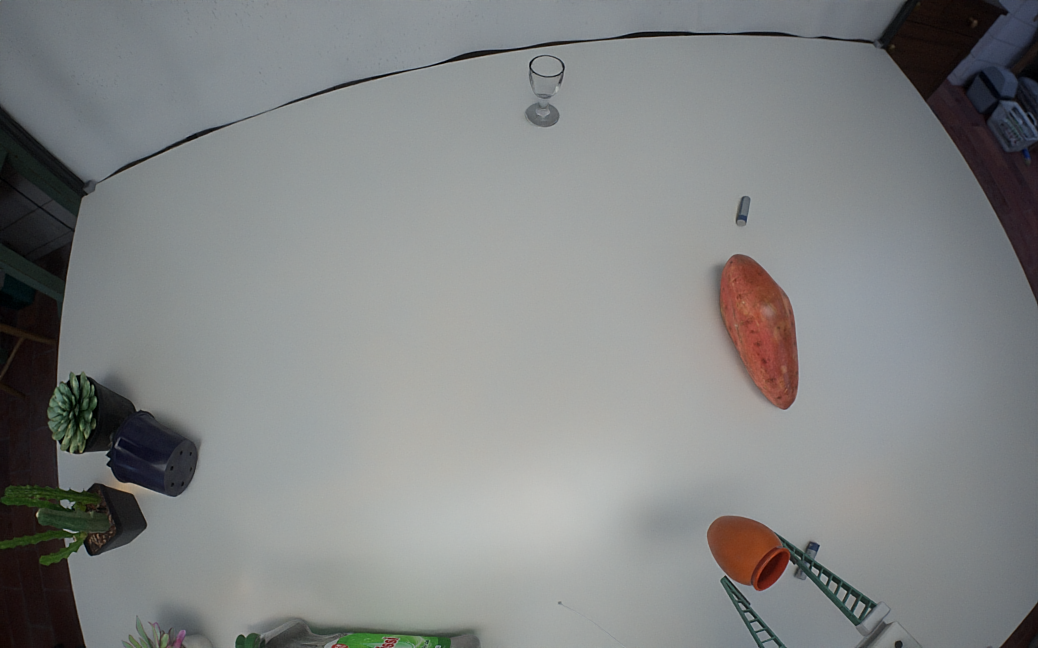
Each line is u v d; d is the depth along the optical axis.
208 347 0.537
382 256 0.581
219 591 0.431
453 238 0.590
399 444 0.501
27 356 1.226
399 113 0.667
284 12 0.527
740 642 0.416
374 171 0.628
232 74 0.583
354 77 0.691
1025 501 0.438
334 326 0.548
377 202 0.609
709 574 0.448
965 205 0.642
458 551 0.461
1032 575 0.388
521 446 0.502
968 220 0.629
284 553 0.453
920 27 0.899
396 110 0.669
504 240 0.589
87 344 0.534
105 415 0.426
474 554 0.461
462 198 0.611
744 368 0.532
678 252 0.586
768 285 0.475
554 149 0.641
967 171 0.677
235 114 0.658
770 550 0.271
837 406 0.513
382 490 0.483
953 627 0.384
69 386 0.430
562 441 0.504
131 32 0.443
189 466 0.465
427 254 0.582
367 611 0.434
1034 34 1.323
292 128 0.662
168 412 0.505
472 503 0.480
